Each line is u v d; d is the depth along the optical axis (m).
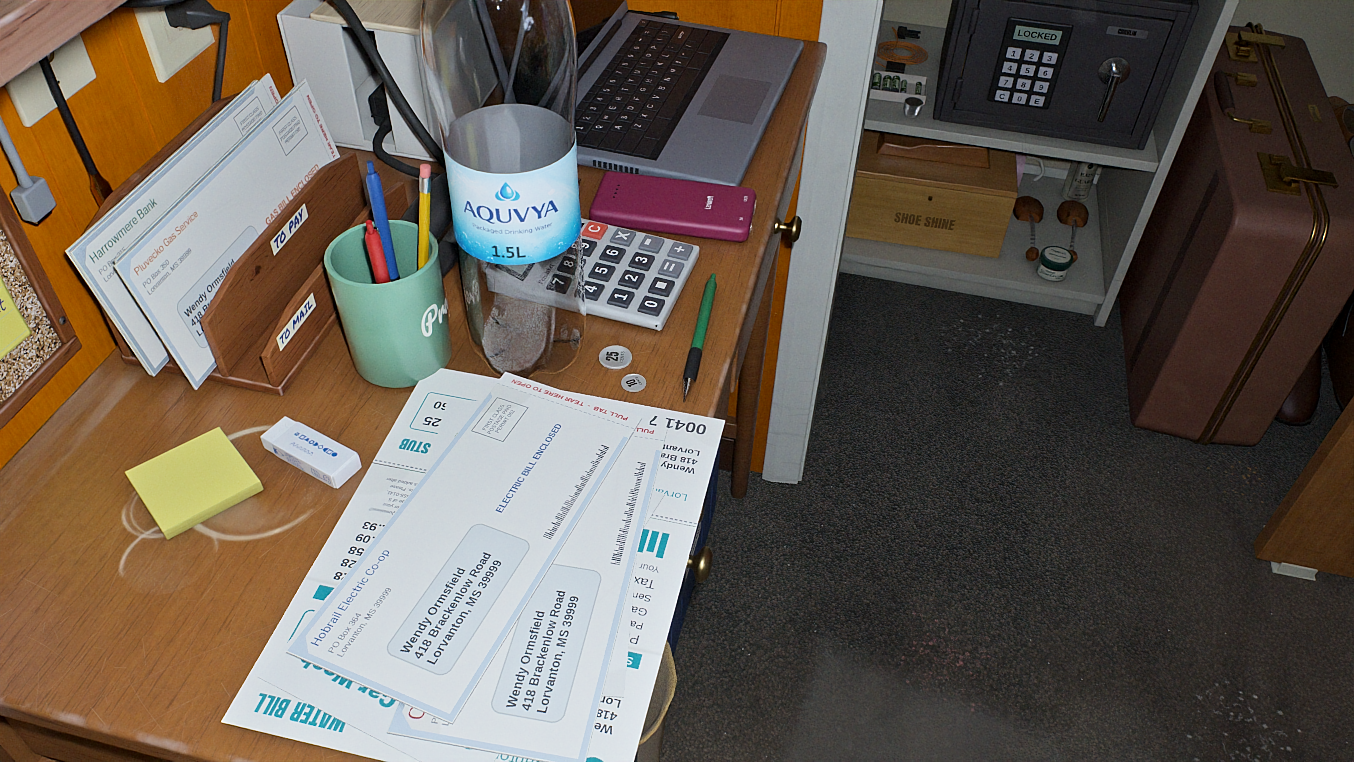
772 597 1.494
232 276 0.706
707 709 1.366
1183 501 1.647
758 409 1.565
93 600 0.602
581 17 1.032
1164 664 1.436
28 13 0.354
